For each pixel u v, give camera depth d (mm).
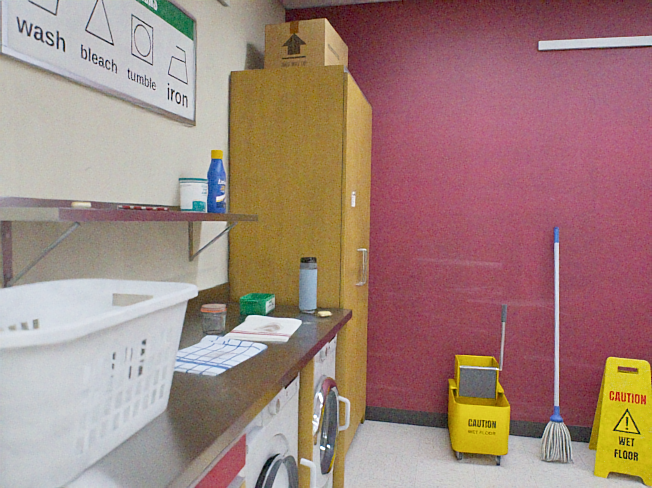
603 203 2951
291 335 1846
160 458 884
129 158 1748
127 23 1688
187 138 2138
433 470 2688
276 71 2454
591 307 2998
